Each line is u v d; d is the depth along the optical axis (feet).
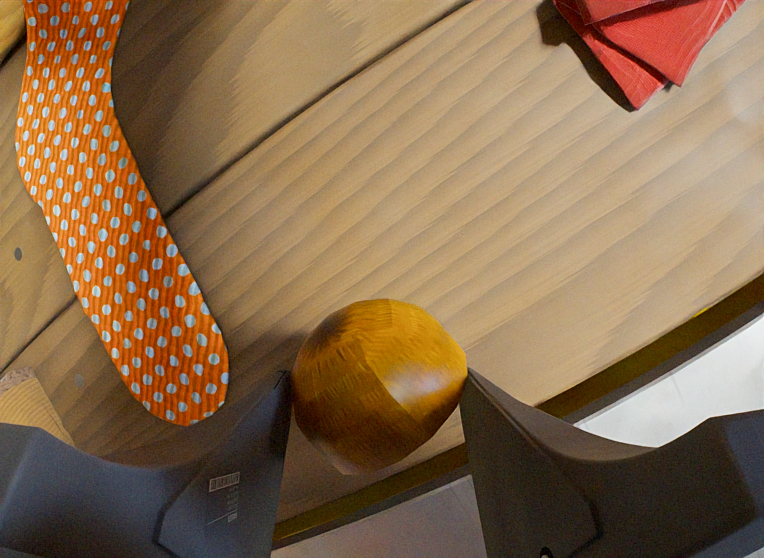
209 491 0.250
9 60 0.879
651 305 0.684
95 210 0.848
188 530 0.220
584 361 0.716
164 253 0.823
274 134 0.773
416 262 0.750
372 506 0.830
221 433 0.297
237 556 0.296
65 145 0.848
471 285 0.737
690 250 0.661
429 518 0.769
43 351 0.945
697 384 0.653
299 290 0.795
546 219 0.701
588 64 0.657
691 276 0.665
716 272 0.655
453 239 0.734
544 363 0.729
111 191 0.834
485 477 0.391
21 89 0.864
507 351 0.739
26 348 0.964
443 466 0.852
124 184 0.826
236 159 0.807
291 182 0.774
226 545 0.275
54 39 0.824
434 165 0.725
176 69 0.791
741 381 0.637
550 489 0.248
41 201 0.878
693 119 0.634
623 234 0.680
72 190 0.855
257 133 0.777
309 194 0.770
